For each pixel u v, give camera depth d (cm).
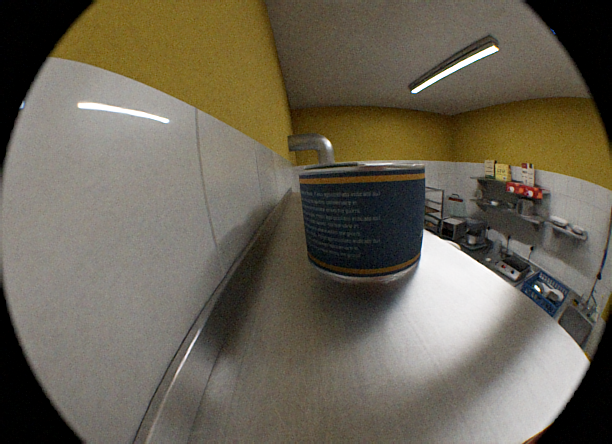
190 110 11.2
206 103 15.3
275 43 80.9
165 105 8.2
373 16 54.3
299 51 93.9
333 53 98.3
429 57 85.1
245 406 7.0
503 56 41.8
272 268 22.9
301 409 6.9
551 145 64.3
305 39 79.9
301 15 56.4
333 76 137.3
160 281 8.0
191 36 9.4
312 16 57.7
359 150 244.5
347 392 7.7
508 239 151.8
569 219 55.8
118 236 5.5
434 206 268.5
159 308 7.4
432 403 5.6
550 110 47.2
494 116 137.1
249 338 12.3
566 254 59.4
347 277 18.8
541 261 97.0
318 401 7.4
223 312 12.9
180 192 10.8
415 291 15.2
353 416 6.2
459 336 9.2
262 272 22.1
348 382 8.4
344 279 19.0
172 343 7.6
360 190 15.7
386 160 247.7
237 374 9.2
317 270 21.5
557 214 73.2
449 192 262.0
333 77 139.4
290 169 114.4
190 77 11.5
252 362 10.2
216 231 15.8
